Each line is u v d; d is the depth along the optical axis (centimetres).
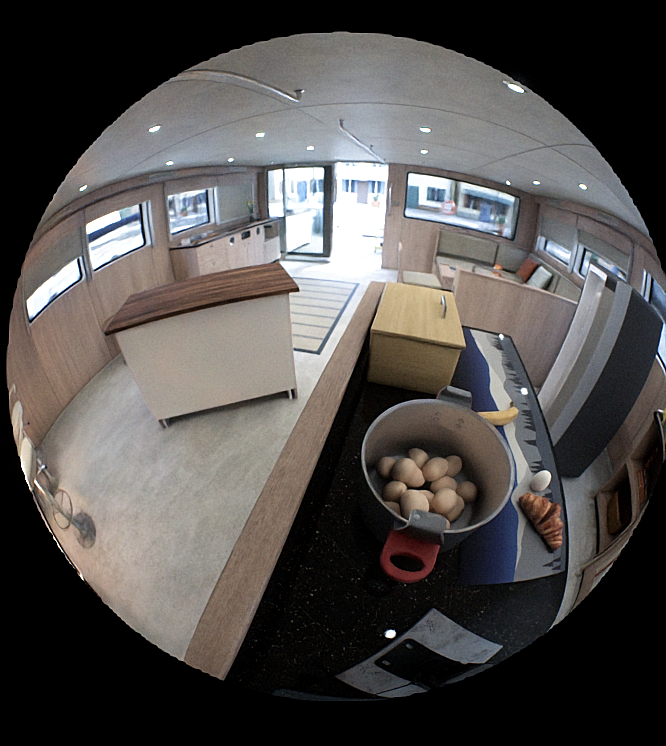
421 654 20.5
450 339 62.1
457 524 42.0
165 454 147.9
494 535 39.2
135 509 111.7
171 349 136.9
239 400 177.8
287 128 141.7
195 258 277.5
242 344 155.1
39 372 121.1
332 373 57.7
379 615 29.4
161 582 80.6
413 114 98.0
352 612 30.1
